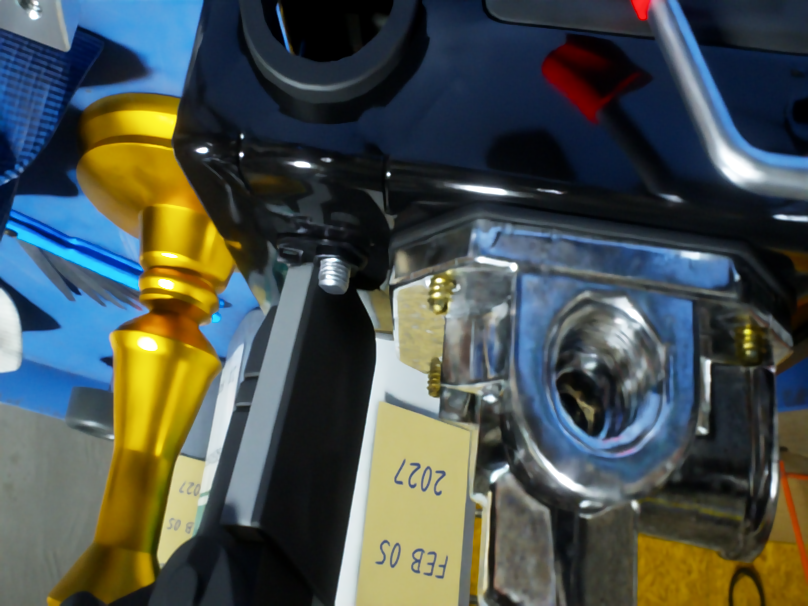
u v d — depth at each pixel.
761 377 0.089
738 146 0.072
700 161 0.079
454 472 0.203
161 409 0.203
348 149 0.083
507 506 0.090
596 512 0.086
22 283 0.392
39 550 6.804
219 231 0.104
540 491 0.086
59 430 7.066
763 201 0.077
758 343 0.081
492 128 0.082
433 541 0.195
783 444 3.846
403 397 0.201
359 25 0.116
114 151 0.201
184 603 0.078
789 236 0.076
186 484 0.424
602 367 0.089
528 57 0.085
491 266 0.080
